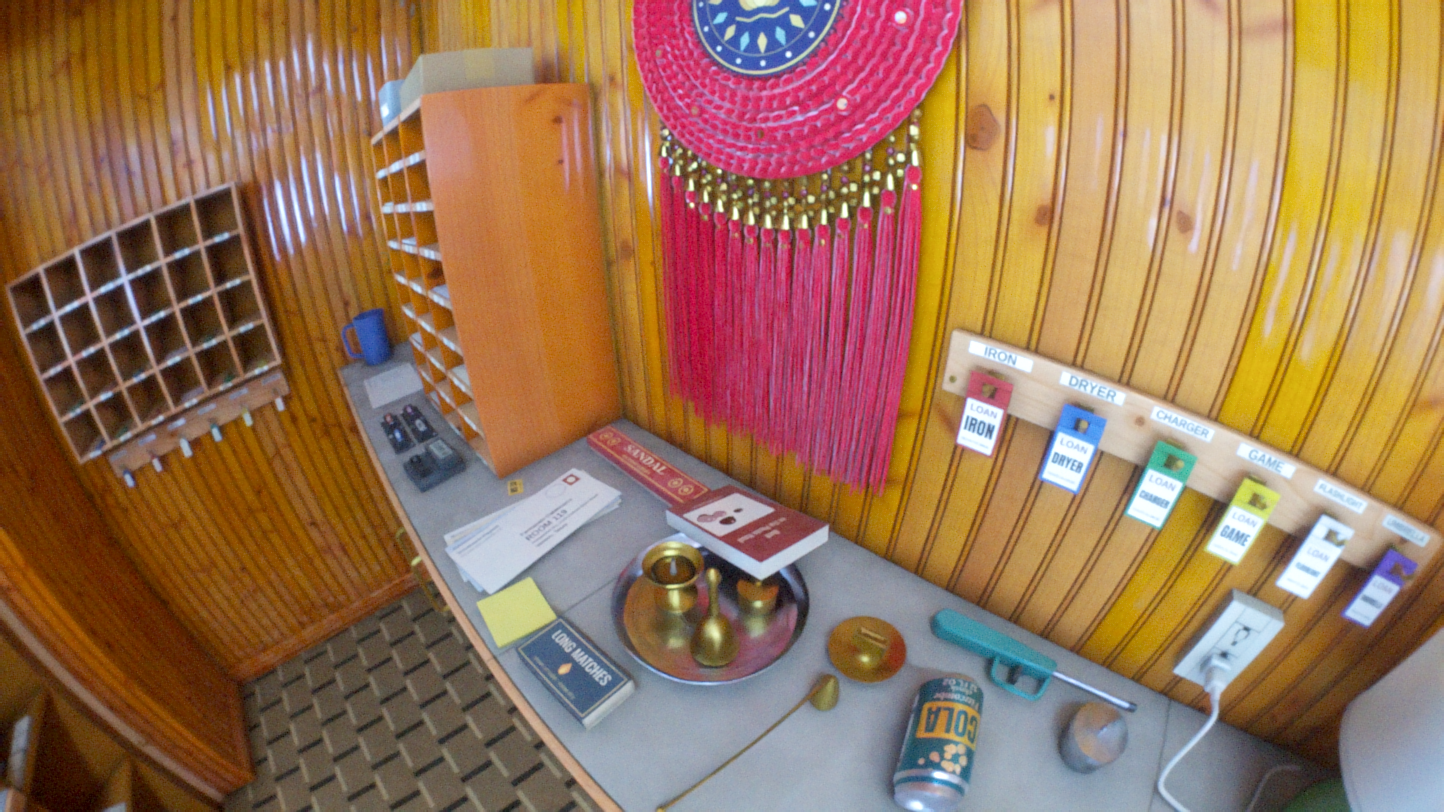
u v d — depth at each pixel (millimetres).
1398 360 108
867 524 581
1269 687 222
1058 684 379
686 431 781
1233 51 142
